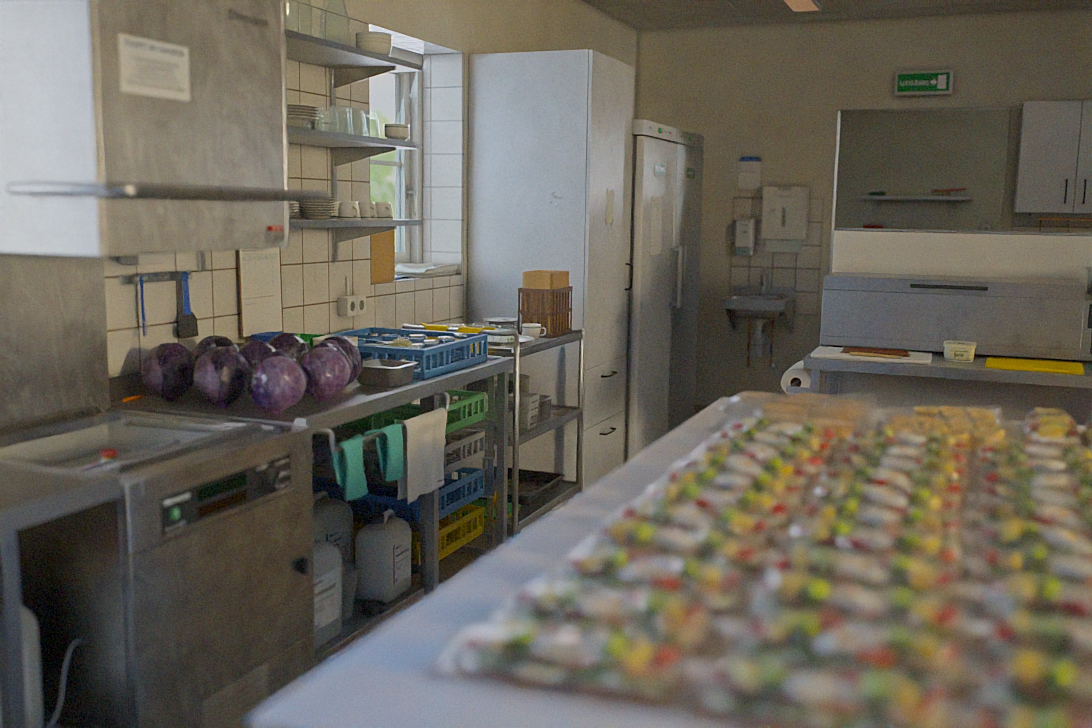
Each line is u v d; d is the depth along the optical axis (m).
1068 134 5.985
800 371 4.025
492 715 1.041
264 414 2.877
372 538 3.347
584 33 6.259
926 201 9.236
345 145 3.799
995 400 4.193
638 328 5.412
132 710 2.230
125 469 2.315
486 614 1.299
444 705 1.060
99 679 2.252
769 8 6.356
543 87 4.792
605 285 5.065
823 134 6.802
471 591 1.376
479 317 5.060
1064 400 4.100
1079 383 3.482
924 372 3.659
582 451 4.951
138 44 2.165
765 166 6.964
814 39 6.748
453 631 1.245
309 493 2.752
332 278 4.010
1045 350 3.773
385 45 3.808
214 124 2.393
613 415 5.323
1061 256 4.040
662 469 2.041
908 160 9.248
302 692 1.083
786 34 6.808
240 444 2.522
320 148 3.880
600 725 1.024
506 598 1.353
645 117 7.222
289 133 3.212
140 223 2.205
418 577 4.120
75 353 2.825
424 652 1.185
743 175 7.022
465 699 1.074
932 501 1.698
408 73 4.902
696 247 6.367
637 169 5.304
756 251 7.055
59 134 2.109
